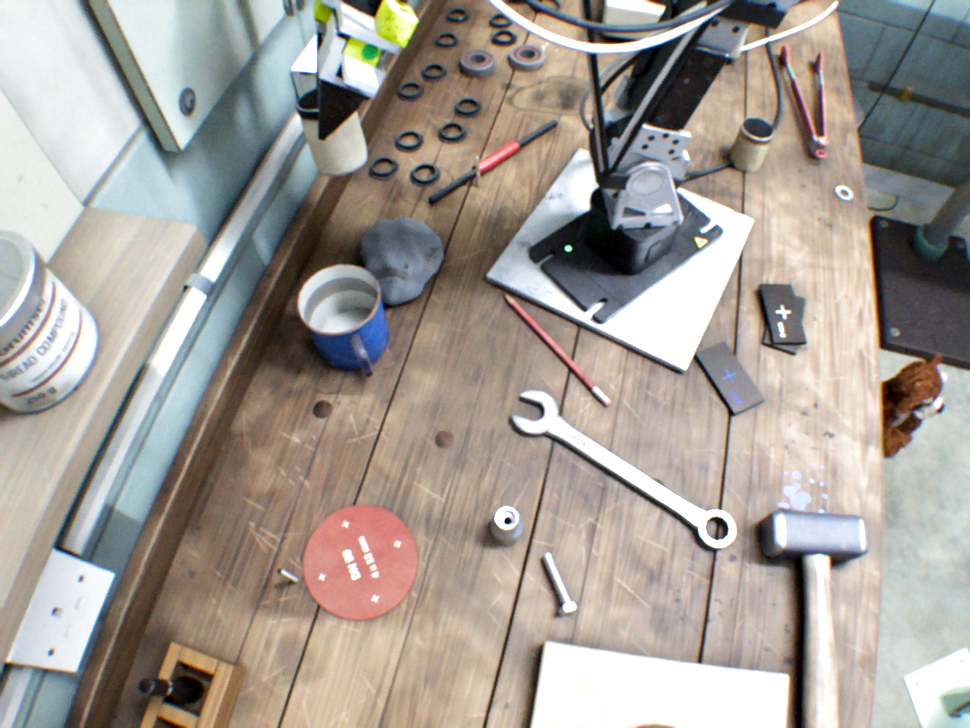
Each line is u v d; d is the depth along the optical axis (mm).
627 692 509
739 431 643
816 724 481
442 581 580
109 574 469
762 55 949
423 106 895
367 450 645
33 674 407
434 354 697
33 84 341
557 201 784
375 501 619
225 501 621
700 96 516
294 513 615
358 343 624
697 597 566
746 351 688
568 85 910
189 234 374
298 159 715
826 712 484
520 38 972
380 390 678
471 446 644
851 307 713
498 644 552
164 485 578
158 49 419
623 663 521
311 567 586
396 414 663
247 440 653
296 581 578
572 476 627
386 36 391
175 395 580
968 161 1774
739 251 742
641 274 716
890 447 1517
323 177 763
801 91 905
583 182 799
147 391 506
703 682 509
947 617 1342
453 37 974
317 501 620
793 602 558
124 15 376
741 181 812
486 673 540
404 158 844
